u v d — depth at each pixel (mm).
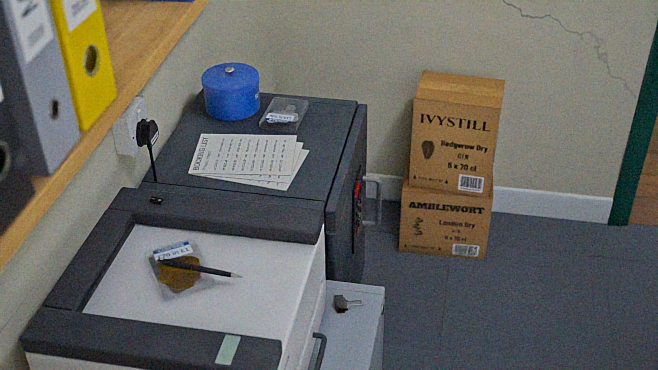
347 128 1755
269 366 1077
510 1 2380
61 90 766
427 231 2586
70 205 1364
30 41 700
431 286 2523
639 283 2526
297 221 1328
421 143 2414
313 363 1357
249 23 2331
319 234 1334
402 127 2713
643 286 2514
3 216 689
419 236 2604
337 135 1733
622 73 2448
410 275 2565
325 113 1807
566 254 2640
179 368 1093
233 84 1750
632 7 2322
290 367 1199
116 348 1105
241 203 1369
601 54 2425
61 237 1345
